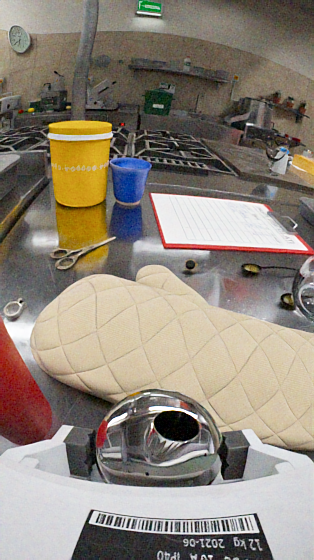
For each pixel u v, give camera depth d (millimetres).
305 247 463
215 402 182
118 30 2118
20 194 446
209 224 471
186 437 73
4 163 404
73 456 79
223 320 251
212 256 393
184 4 1912
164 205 511
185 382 188
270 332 246
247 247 427
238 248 419
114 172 452
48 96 2323
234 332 241
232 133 2683
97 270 330
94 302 232
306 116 2872
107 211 467
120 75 2641
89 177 428
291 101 2772
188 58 2404
